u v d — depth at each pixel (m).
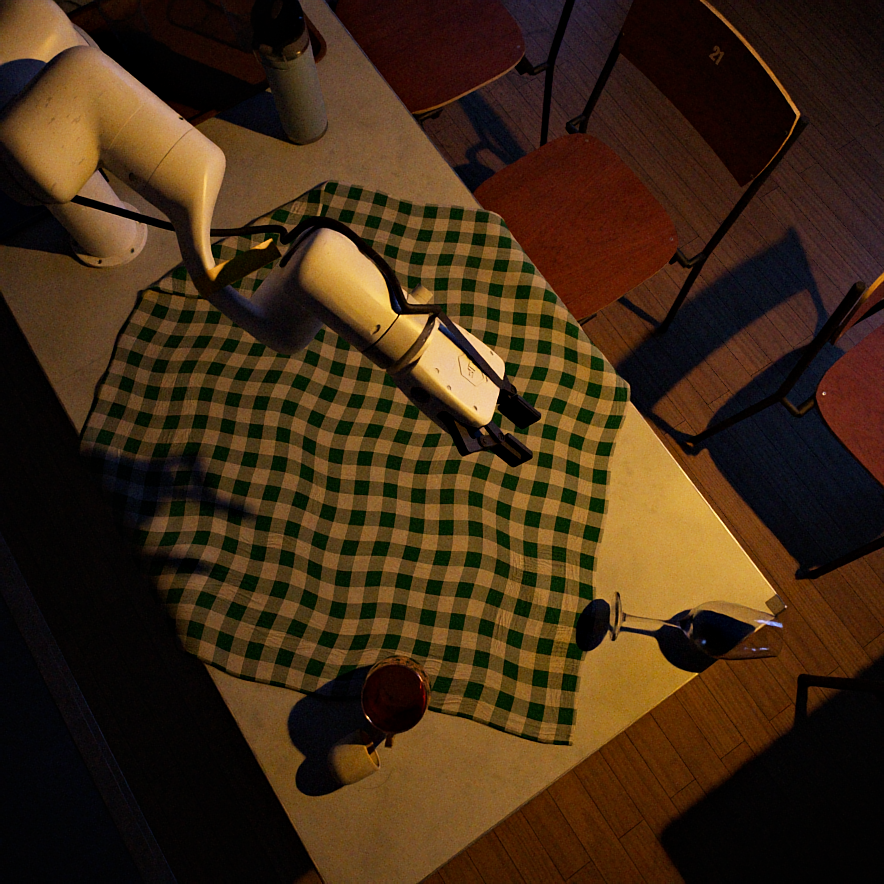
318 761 1.037
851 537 1.885
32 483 1.882
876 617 1.832
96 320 1.210
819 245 2.112
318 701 1.058
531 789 1.032
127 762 1.710
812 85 2.262
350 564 1.110
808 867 1.679
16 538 1.844
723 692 1.777
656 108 2.228
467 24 1.748
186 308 1.218
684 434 1.951
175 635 1.084
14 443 1.909
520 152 2.177
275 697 1.058
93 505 1.870
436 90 1.694
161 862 1.654
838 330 1.286
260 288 0.754
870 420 1.499
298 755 1.038
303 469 1.148
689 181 2.161
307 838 1.010
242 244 1.244
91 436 1.152
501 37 1.738
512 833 1.686
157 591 1.095
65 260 1.238
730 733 1.753
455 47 1.730
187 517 1.124
